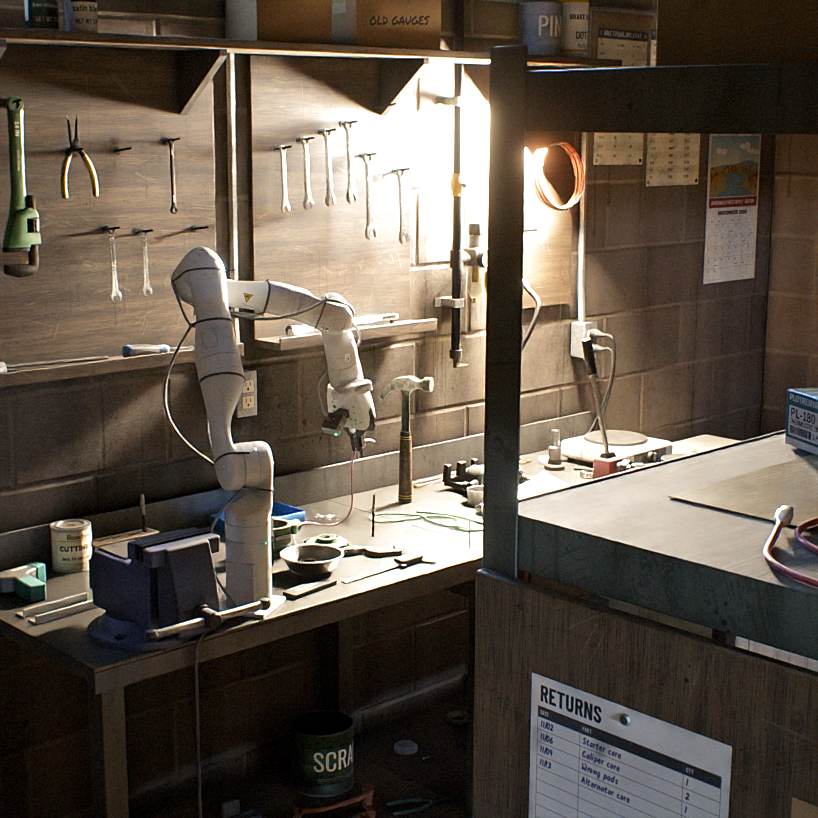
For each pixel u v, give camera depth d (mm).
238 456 2783
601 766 1101
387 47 3404
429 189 3845
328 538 3310
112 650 2649
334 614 2946
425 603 4065
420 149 3798
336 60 3532
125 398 3277
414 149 3783
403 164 3736
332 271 3622
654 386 4665
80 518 3209
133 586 2650
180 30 3235
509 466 1150
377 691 3983
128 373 3273
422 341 3910
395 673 4022
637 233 4488
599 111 1041
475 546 3310
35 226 2976
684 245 4667
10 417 3086
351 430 3240
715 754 1019
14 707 3193
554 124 1074
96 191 3078
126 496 3316
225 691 3606
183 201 3283
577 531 1110
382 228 3717
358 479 3780
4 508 3104
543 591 1125
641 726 1066
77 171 3085
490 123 1117
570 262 4254
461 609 4179
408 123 3727
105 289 3175
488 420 1161
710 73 967
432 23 3506
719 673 1008
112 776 2657
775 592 983
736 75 952
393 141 3700
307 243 3553
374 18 3373
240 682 3638
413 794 3547
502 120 1107
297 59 3449
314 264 3578
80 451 3215
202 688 3554
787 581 990
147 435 3332
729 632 1016
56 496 3189
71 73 3041
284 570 3128
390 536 3388
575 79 1053
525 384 4224
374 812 3412
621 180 4398
